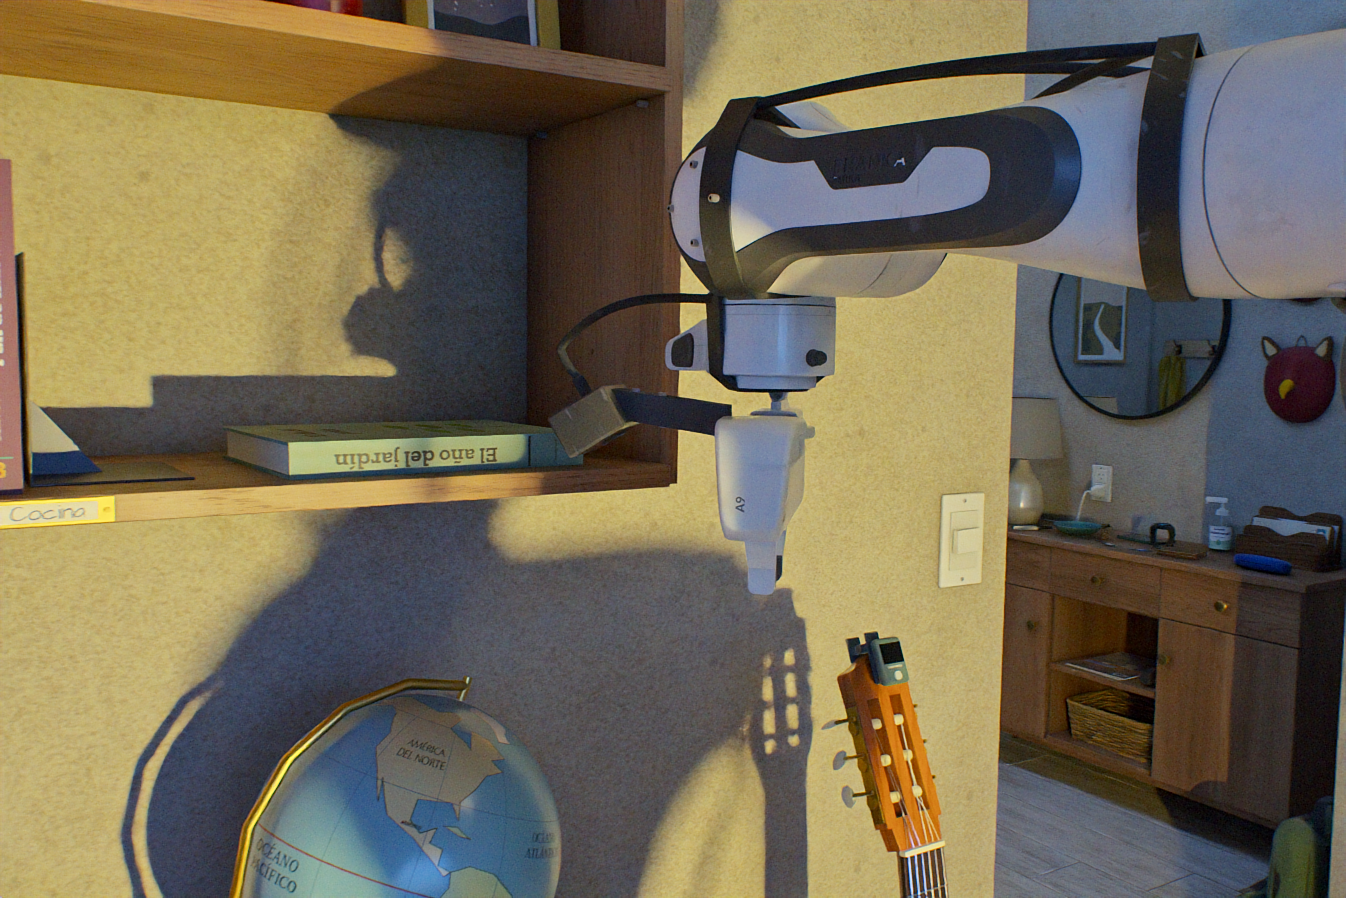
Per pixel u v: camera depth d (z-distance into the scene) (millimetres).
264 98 990
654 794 1306
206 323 1014
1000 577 1582
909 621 1497
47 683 970
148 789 1019
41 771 973
